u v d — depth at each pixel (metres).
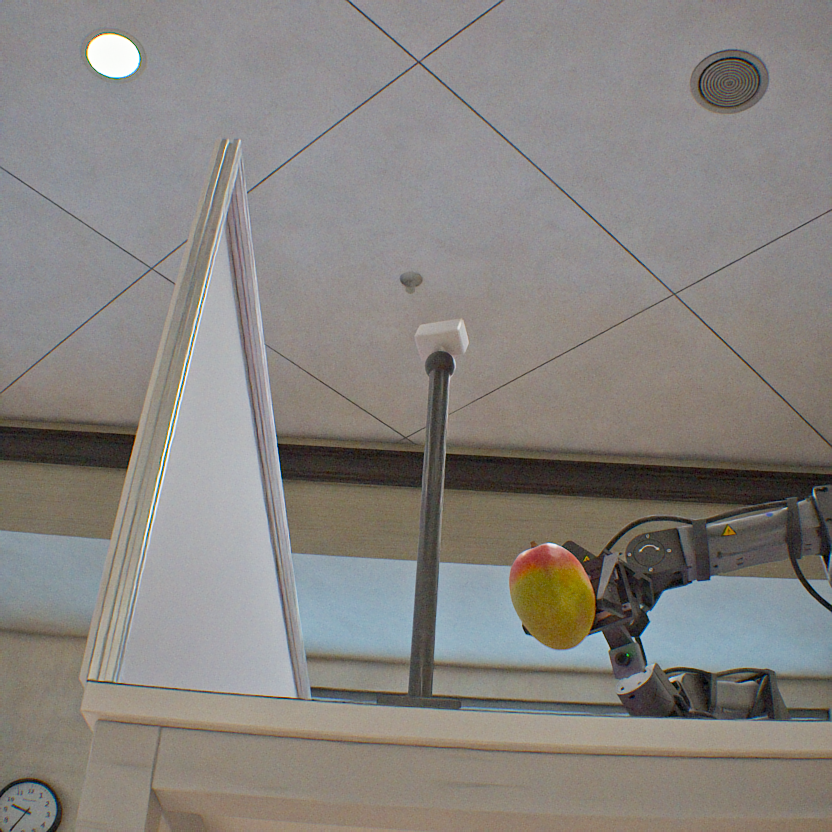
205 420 1.213
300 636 2.025
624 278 4.022
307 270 4.087
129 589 0.867
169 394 0.984
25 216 3.946
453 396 4.583
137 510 0.916
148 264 4.105
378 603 4.789
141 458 0.942
